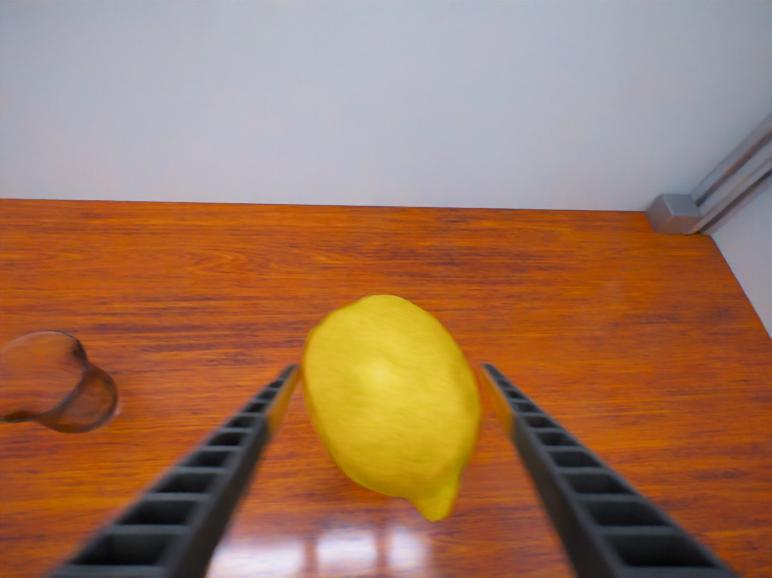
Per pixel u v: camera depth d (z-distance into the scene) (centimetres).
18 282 40.6
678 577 7.2
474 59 35.6
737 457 38.8
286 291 43.1
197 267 43.5
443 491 17.4
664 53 36.2
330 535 32.3
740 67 37.8
